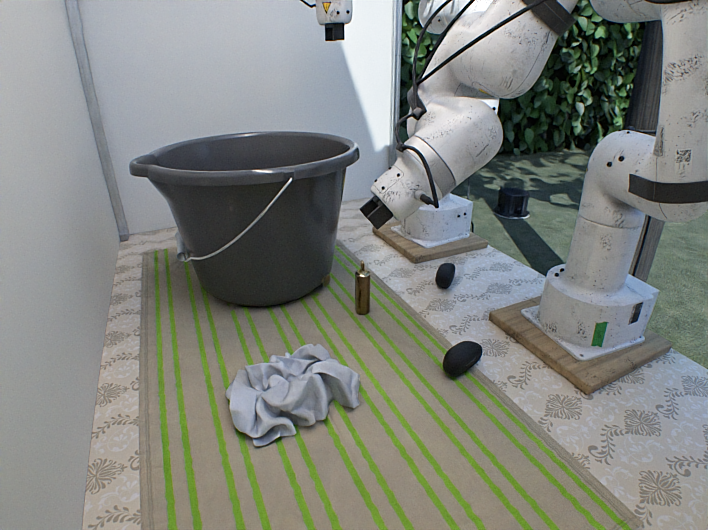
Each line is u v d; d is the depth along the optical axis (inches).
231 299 25.81
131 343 23.36
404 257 33.26
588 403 18.59
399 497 14.74
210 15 33.89
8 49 15.59
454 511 14.15
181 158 28.30
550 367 21.00
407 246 33.62
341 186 25.60
